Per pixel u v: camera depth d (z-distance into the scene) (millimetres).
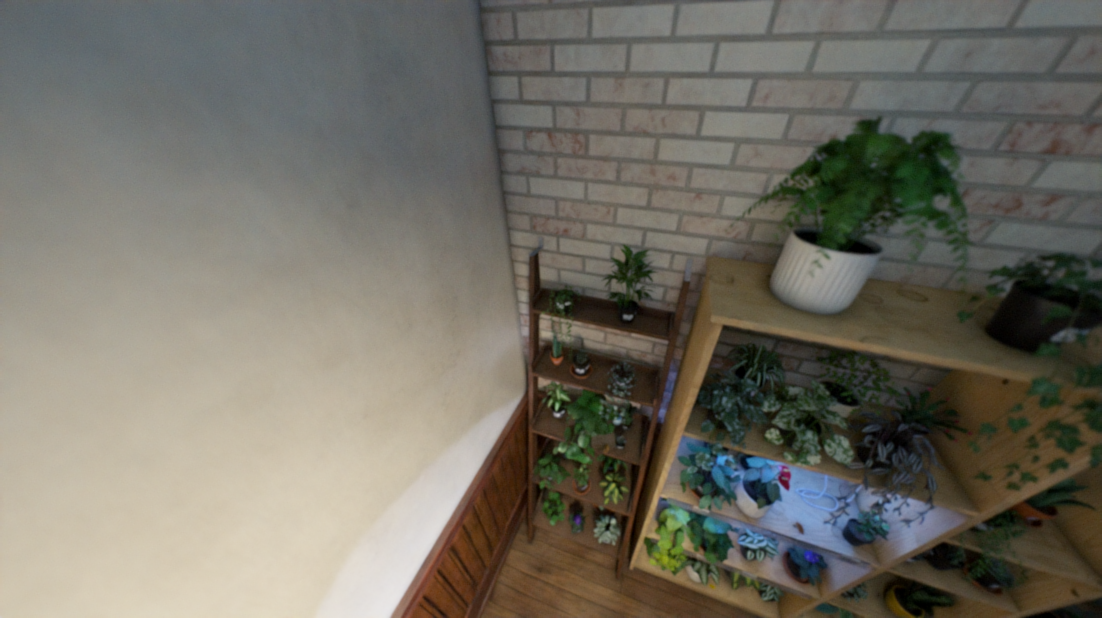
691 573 1594
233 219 434
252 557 539
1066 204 679
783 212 854
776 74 707
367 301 658
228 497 490
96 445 359
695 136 821
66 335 327
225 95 404
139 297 368
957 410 868
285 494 572
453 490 1144
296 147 488
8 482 312
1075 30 556
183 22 361
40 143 295
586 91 838
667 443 1103
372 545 806
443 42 719
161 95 356
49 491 335
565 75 834
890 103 676
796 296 685
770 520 1115
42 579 342
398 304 738
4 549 317
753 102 745
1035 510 848
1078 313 521
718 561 1351
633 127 851
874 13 613
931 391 957
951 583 978
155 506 414
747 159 812
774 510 1143
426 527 1024
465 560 1322
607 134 882
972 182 706
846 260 603
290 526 592
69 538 353
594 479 1574
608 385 1222
